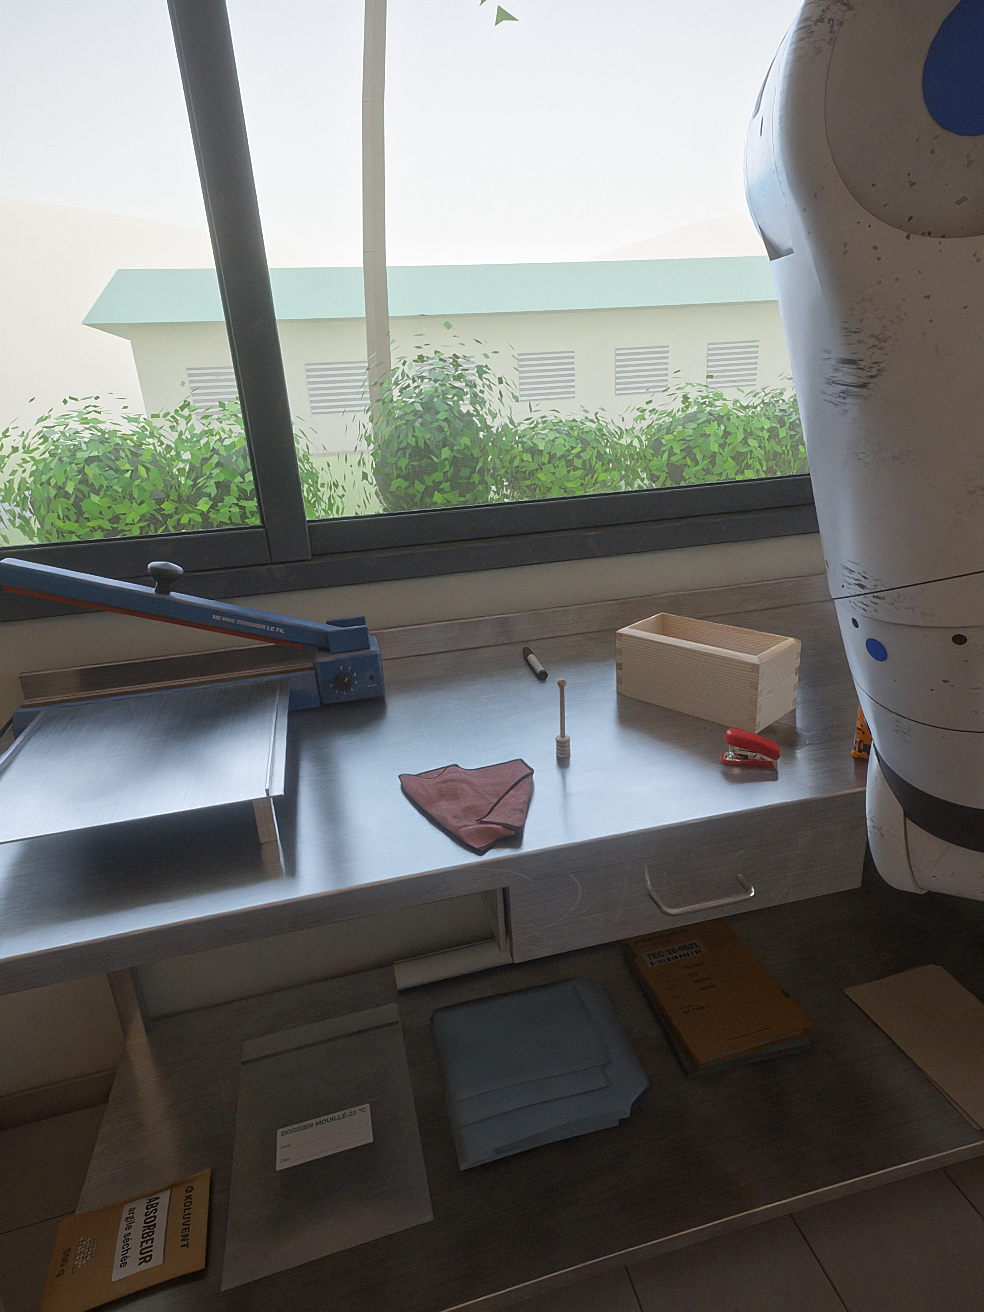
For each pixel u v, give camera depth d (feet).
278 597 4.420
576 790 3.003
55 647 4.214
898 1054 4.456
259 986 5.245
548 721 3.638
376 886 2.513
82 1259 3.585
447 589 4.656
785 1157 3.915
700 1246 4.155
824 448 0.793
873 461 0.739
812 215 0.673
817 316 0.727
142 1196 3.884
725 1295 3.942
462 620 4.664
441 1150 4.041
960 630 0.747
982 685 0.768
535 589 4.799
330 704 3.998
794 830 2.922
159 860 2.712
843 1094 4.230
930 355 0.672
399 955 5.452
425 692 4.082
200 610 3.705
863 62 0.621
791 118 0.649
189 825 2.924
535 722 3.635
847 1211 4.292
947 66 0.613
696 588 5.082
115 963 2.369
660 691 3.709
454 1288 3.443
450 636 4.675
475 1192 3.827
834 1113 4.128
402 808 2.948
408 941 5.433
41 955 2.301
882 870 1.060
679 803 2.870
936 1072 4.325
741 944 5.158
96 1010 4.996
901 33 0.610
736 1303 3.908
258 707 3.473
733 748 3.129
